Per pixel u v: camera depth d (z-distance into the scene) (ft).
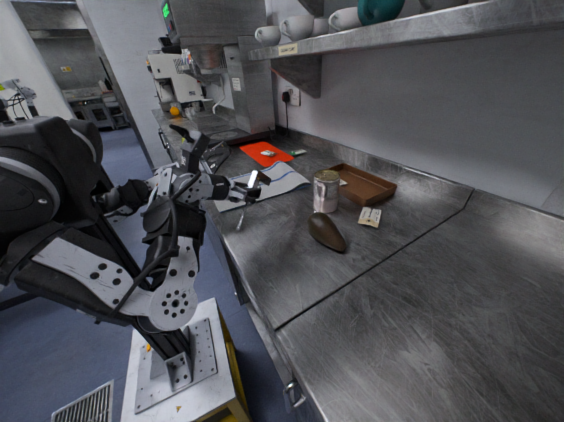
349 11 1.912
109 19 7.380
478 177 1.872
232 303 4.573
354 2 2.284
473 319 1.176
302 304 1.321
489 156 1.761
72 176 1.054
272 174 2.840
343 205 2.171
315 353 1.095
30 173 0.839
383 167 2.582
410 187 2.364
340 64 2.696
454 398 0.917
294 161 3.223
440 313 1.215
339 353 1.087
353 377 1.002
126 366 3.727
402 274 1.447
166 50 3.161
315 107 3.357
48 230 0.753
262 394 3.275
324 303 1.316
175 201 1.061
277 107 4.304
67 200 1.028
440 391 0.939
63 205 1.027
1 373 3.779
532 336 1.087
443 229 1.778
